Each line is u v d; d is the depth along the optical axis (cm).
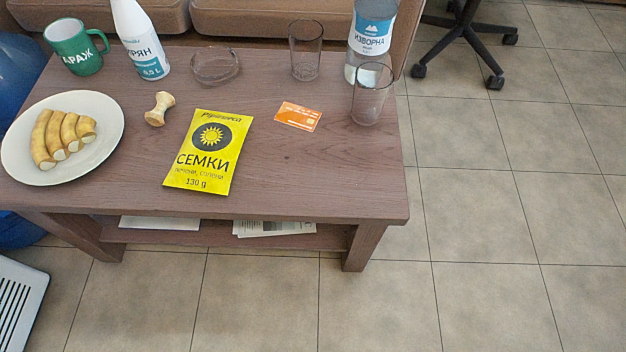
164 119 69.3
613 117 129.9
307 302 93.7
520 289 96.6
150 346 87.2
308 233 88.7
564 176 115.9
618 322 92.5
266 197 61.1
